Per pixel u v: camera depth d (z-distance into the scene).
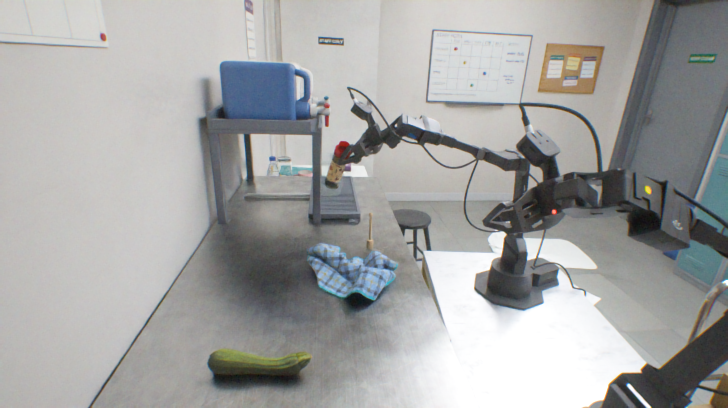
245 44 1.724
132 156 0.711
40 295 0.481
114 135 0.650
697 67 3.228
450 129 3.820
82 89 0.565
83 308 0.566
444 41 3.493
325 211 1.269
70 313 0.537
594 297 2.448
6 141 0.430
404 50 3.494
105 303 0.623
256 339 0.709
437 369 0.659
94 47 0.594
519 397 0.791
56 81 0.510
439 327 0.765
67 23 0.527
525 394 0.799
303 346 0.698
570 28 3.611
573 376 0.852
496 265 1.151
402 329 0.754
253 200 1.392
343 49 3.203
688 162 3.310
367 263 0.963
